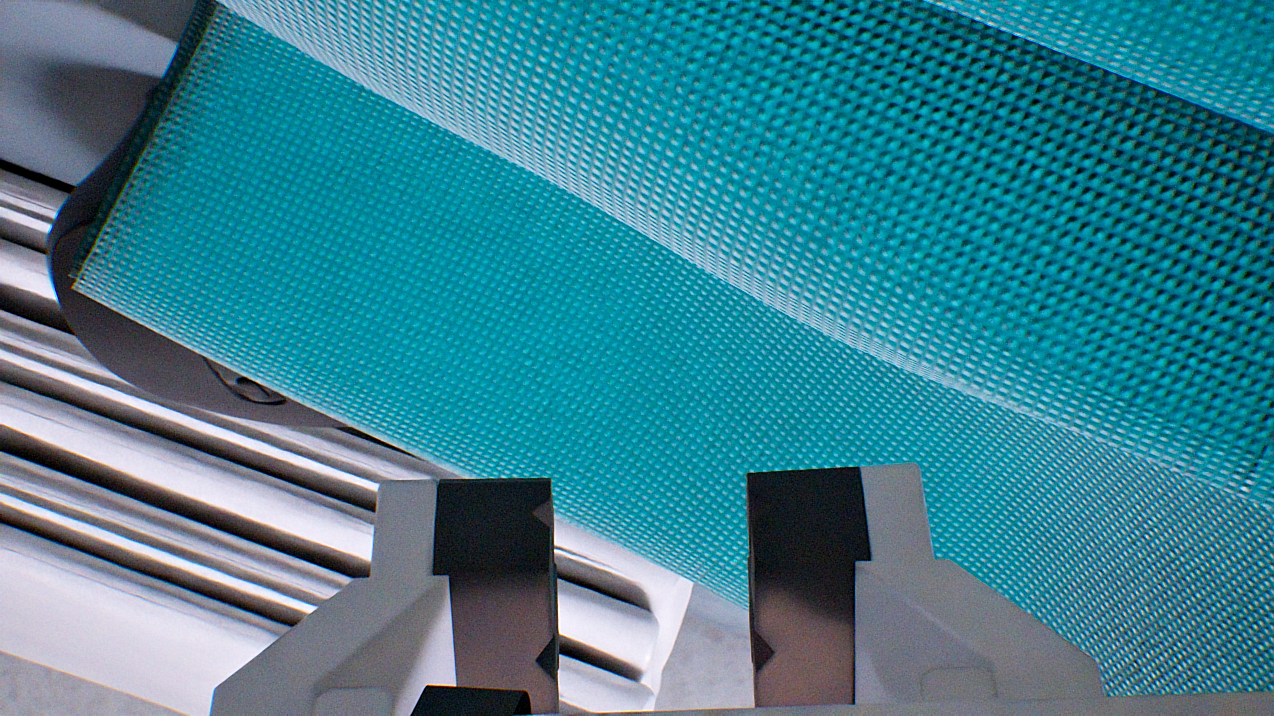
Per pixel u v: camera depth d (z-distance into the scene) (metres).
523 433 0.595
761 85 0.369
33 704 1.089
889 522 0.289
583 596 0.773
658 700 1.101
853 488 0.294
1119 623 0.566
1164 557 0.550
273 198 0.571
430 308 0.581
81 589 0.774
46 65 0.688
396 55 0.390
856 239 0.374
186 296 0.583
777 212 0.376
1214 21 0.363
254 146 0.567
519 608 0.286
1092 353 0.371
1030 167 0.367
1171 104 0.370
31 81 0.706
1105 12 0.364
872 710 0.252
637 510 0.600
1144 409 0.371
